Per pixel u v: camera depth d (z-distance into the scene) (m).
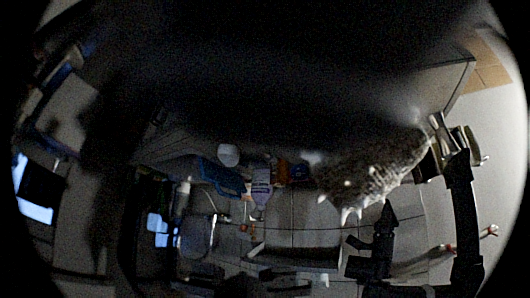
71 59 0.666
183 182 0.827
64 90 0.767
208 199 0.837
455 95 0.154
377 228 0.269
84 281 0.691
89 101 1.069
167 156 0.459
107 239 1.739
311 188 0.590
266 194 0.453
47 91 0.903
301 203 0.581
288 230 0.552
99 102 1.189
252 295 0.081
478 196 0.222
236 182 0.515
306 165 0.463
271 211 0.625
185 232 0.808
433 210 0.319
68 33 0.353
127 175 2.135
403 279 0.264
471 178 0.172
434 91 0.162
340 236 0.451
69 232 1.092
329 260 0.409
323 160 0.224
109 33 0.663
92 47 0.702
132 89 1.230
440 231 0.273
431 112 0.205
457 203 0.188
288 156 0.405
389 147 0.173
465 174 0.186
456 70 0.117
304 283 0.417
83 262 1.084
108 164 2.232
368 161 0.185
